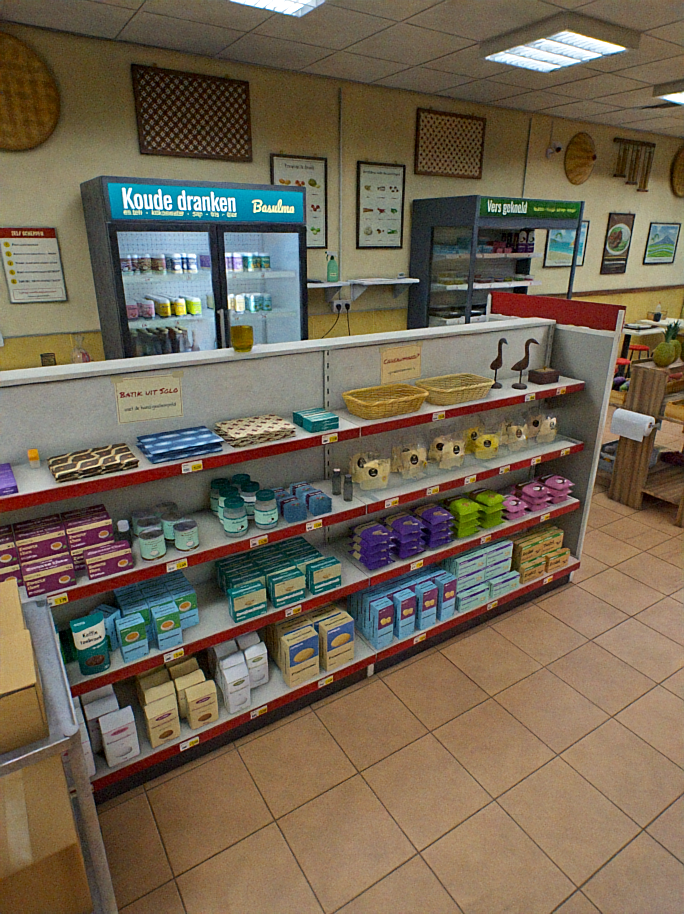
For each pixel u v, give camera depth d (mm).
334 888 1574
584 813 1783
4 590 1273
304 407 2149
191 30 3127
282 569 2043
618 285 6591
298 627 2096
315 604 2061
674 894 1565
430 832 1723
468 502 2454
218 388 1938
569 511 2790
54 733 1041
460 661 2417
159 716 1793
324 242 4398
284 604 2004
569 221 4695
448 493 2743
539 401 2900
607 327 2557
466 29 3086
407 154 4570
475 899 1550
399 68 3816
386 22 2991
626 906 1536
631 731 2082
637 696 2239
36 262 3418
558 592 2891
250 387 2002
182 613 1862
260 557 2118
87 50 3248
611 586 2941
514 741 2036
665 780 1893
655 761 1962
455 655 2451
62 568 1565
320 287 4515
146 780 1867
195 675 1928
